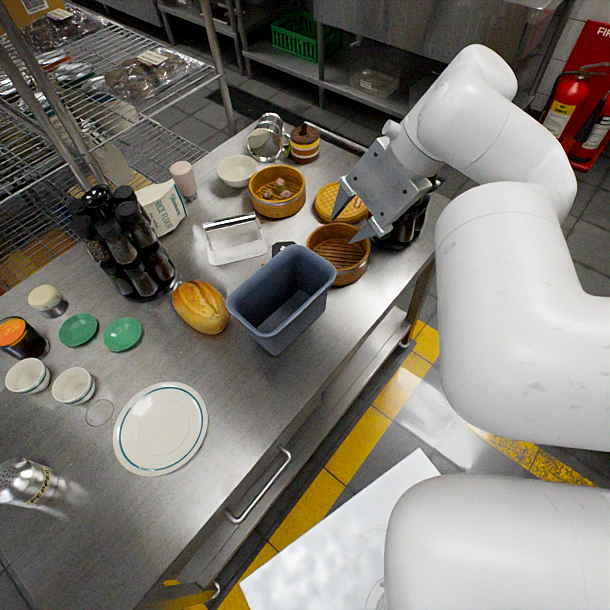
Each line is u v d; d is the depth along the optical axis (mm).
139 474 728
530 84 2457
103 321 934
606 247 2019
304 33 2983
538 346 196
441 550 212
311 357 866
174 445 768
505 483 239
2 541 691
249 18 2943
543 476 1443
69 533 694
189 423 790
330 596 672
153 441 773
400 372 1684
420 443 1521
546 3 1630
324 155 1245
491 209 262
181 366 864
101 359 879
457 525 217
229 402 816
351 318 917
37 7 1409
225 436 778
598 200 2204
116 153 1410
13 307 964
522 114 373
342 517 737
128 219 788
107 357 881
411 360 1712
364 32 2180
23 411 819
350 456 1503
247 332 905
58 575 661
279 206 1058
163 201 1015
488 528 214
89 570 663
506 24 1736
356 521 732
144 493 726
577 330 197
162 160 2524
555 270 226
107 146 1373
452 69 404
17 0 1361
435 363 1701
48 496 720
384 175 536
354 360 1484
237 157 1173
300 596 673
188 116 2786
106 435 786
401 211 554
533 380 194
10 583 1318
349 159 1231
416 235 1027
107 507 715
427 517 224
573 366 191
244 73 3063
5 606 1285
